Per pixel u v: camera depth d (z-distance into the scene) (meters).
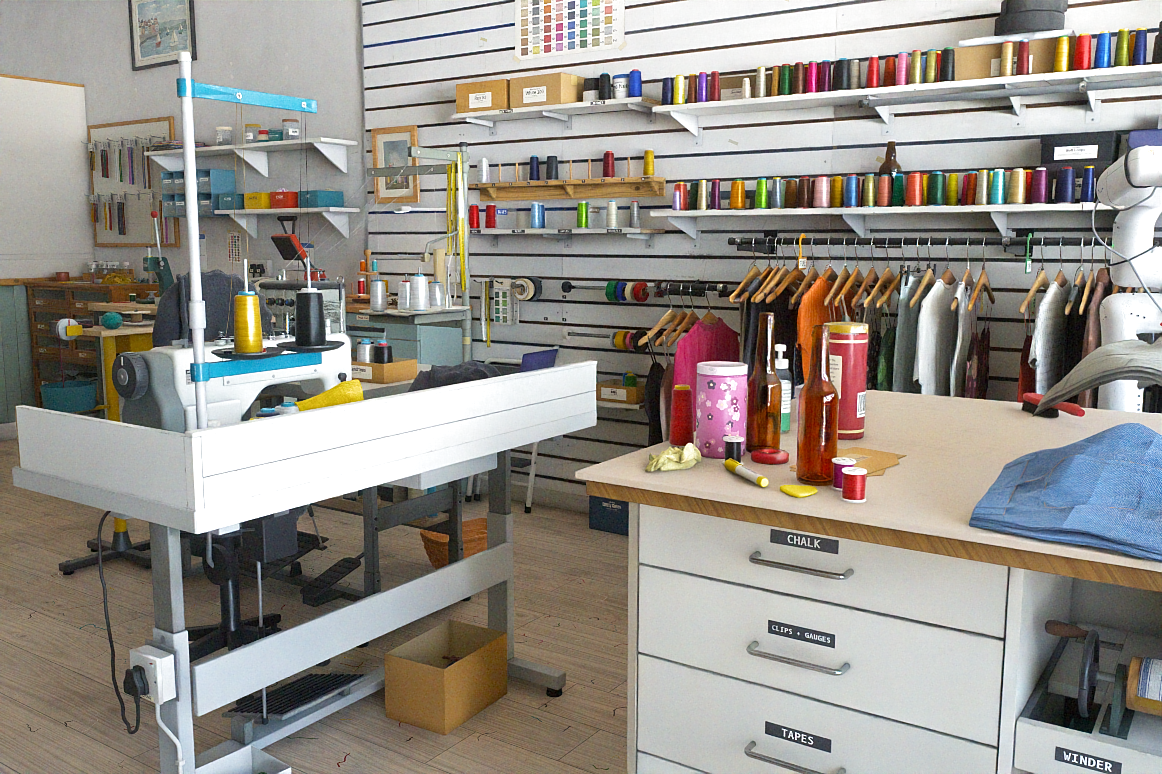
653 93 4.055
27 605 3.340
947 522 1.336
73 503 4.634
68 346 6.201
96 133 6.275
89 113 6.328
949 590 1.433
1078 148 3.091
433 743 2.426
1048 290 2.949
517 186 4.413
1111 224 3.190
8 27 6.751
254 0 5.354
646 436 4.251
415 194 4.806
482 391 2.243
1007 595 1.394
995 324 3.418
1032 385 3.053
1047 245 3.049
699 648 1.678
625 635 3.089
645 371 4.219
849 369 1.867
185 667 1.905
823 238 3.436
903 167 3.533
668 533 1.687
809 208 3.491
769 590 1.602
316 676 2.547
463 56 4.580
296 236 5.371
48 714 2.573
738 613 1.629
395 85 4.852
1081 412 1.989
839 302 3.241
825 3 3.624
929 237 3.231
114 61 6.119
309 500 1.853
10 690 2.710
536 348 4.528
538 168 4.355
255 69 5.409
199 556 3.854
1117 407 2.389
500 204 4.553
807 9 3.678
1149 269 2.333
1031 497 1.310
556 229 4.155
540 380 2.421
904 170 3.532
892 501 1.443
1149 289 2.974
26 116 6.051
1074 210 3.093
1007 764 1.412
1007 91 3.098
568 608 3.316
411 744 2.421
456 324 3.283
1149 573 1.189
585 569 3.709
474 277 4.686
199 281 1.665
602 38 4.157
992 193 3.173
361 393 2.106
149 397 1.933
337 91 5.080
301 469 1.831
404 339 4.928
